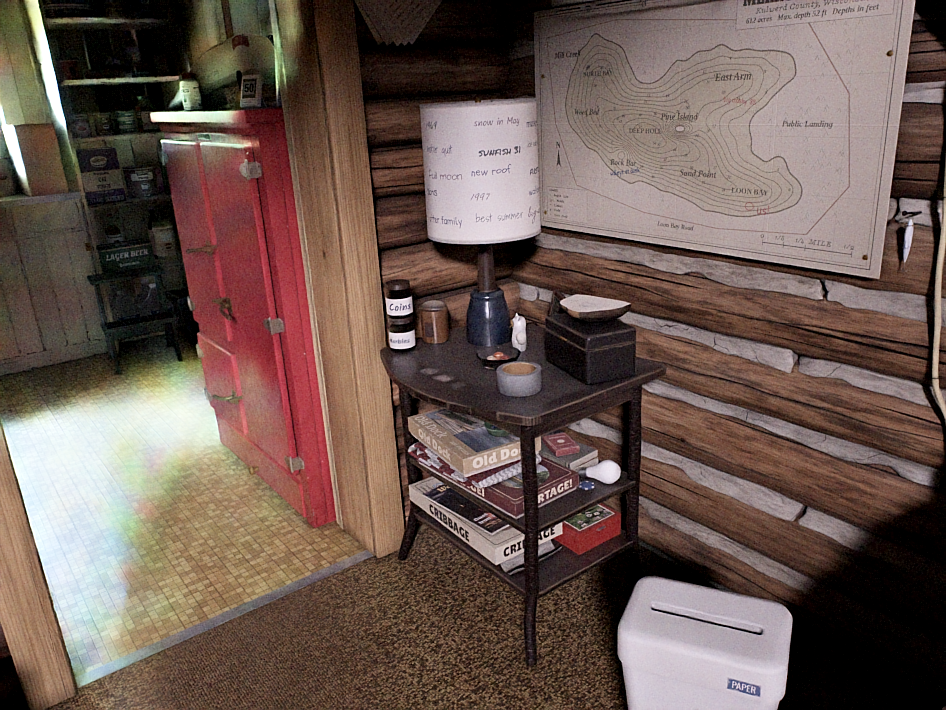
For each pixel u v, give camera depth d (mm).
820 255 1516
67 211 3915
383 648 1866
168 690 1770
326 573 2167
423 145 1857
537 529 1717
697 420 1907
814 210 1504
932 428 1443
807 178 1499
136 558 2292
